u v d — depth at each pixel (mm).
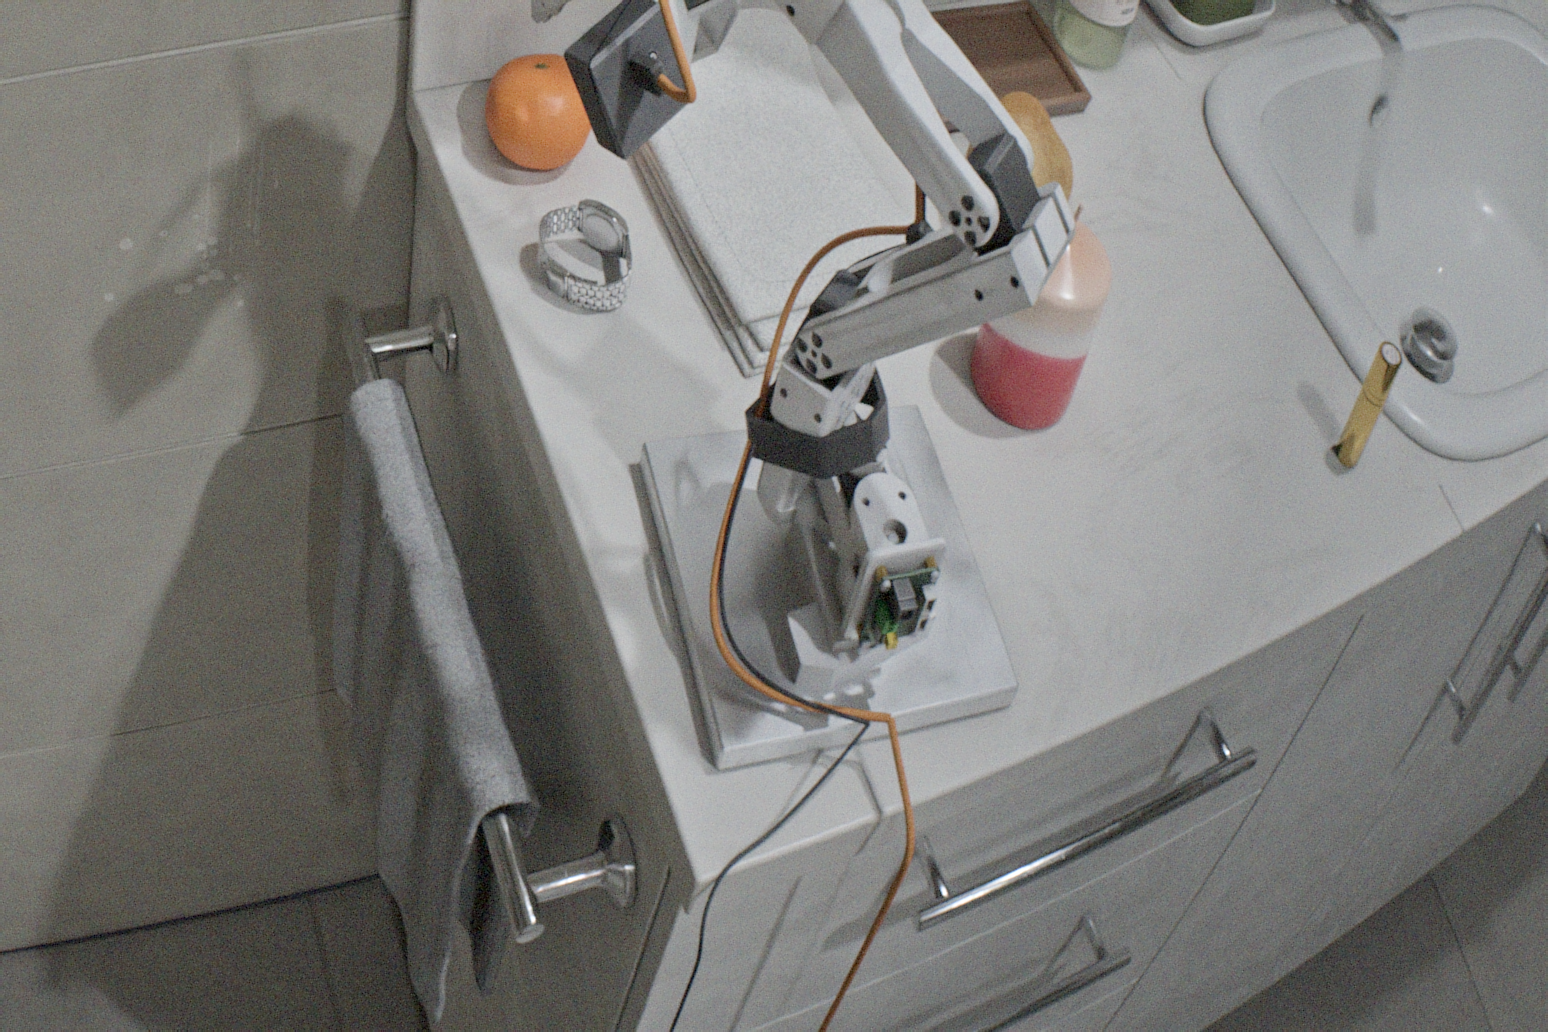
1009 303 641
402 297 1226
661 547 850
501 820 872
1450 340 1043
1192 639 774
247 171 1136
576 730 925
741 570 820
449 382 1135
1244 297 937
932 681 763
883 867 814
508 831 867
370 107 1126
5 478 1255
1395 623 872
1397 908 1439
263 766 1521
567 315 967
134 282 1171
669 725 781
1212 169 1019
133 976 1609
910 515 741
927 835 806
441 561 980
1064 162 960
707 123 1040
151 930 1644
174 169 1124
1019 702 765
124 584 1342
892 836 750
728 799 750
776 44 1073
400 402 1064
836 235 967
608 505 874
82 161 1106
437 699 933
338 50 1095
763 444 785
